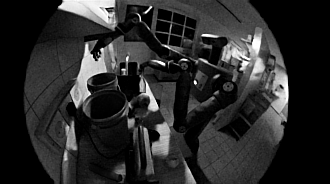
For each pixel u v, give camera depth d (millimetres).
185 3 2008
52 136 120
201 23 2636
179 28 2767
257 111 1359
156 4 2006
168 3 1988
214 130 1576
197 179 838
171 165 287
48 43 120
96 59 343
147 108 593
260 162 748
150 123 497
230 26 2473
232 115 1456
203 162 1050
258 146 1088
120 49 2633
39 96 116
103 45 306
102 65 948
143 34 383
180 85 408
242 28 1953
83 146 307
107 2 623
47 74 149
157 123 503
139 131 217
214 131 1554
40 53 98
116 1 1116
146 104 557
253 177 570
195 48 3263
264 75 1234
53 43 145
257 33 548
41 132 90
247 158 942
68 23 68
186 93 415
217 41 380
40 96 121
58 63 202
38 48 83
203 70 564
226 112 1374
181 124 461
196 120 439
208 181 788
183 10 2223
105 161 286
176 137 1135
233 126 1475
